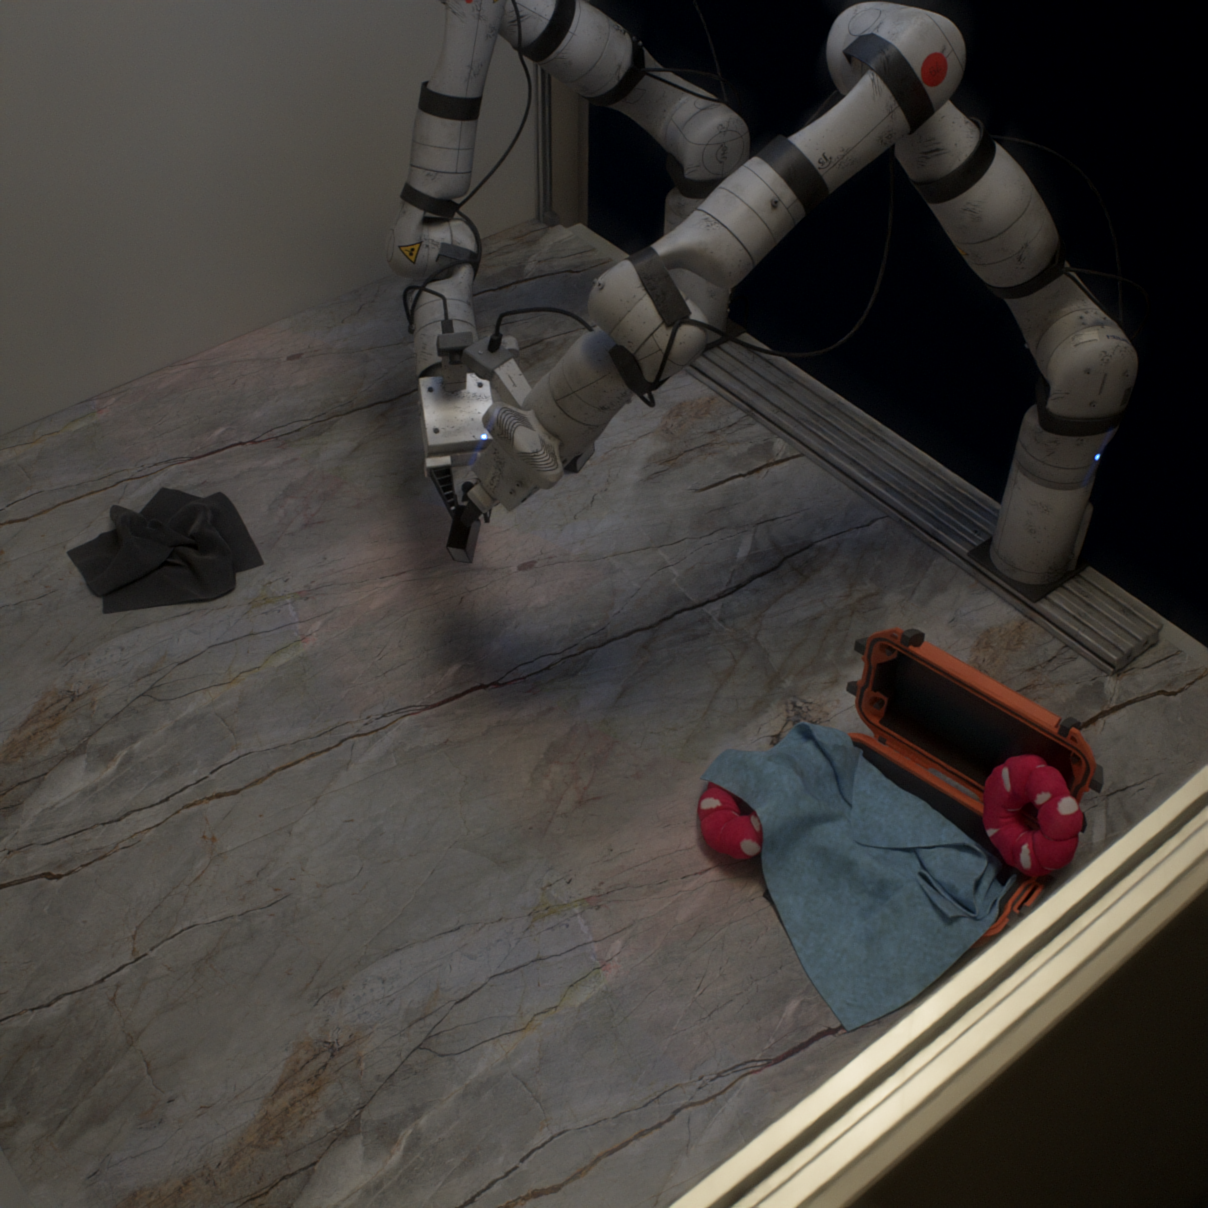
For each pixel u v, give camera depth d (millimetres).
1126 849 397
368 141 2051
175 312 2007
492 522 1827
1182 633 1713
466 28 1558
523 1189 1234
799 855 1447
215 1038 1328
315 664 1656
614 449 1930
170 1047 1320
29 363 1903
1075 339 1500
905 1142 338
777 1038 1338
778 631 1702
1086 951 374
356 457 1912
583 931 1417
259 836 1488
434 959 1392
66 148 1768
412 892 1445
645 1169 1248
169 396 2000
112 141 1802
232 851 1475
